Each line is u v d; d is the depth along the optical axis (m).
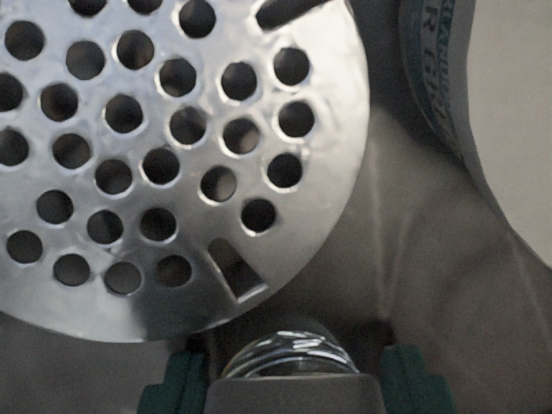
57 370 0.249
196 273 0.223
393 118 0.237
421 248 0.251
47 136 0.207
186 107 0.209
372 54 0.231
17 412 0.252
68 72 0.202
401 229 0.248
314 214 0.222
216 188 0.237
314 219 0.223
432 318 0.259
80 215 0.214
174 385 0.217
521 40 0.156
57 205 0.233
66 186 0.211
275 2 0.223
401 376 0.219
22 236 0.235
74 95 0.224
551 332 0.267
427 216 0.248
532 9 0.154
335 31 0.207
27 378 0.249
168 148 0.212
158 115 0.209
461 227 0.251
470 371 0.267
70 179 0.211
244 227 0.221
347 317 0.256
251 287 0.228
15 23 0.216
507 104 0.160
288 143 0.215
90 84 0.204
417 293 0.256
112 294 0.222
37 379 0.249
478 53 0.156
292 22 0.205
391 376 0.220
